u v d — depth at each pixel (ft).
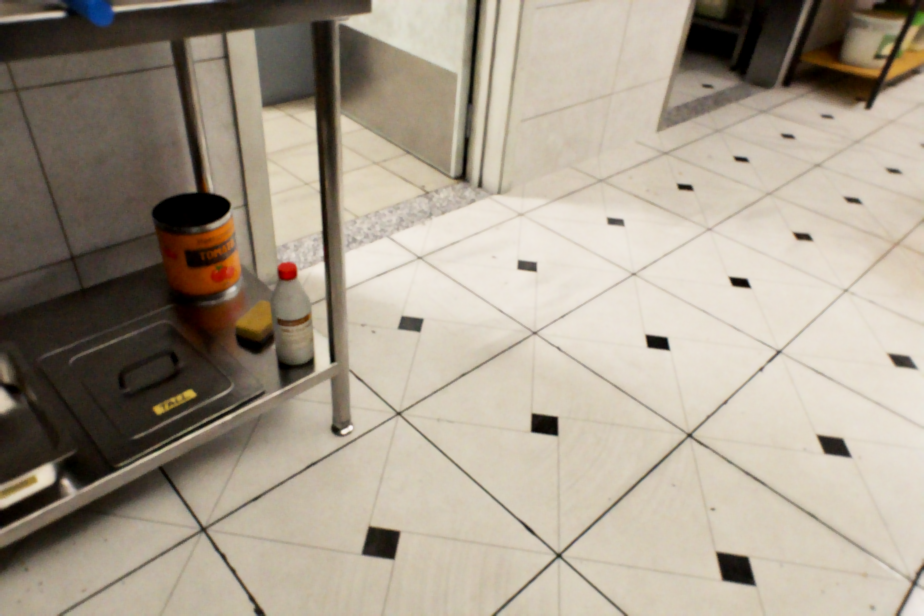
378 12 7.738
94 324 4.211
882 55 10.884
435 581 3.634
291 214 6.844
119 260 4.750
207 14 2.401
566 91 7.459
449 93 7.215
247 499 3.990
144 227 4.759
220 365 3.945
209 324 4.281
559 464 4.361
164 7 2.290
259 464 4.209
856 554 3.943
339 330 3.909
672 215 7.366
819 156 9.098
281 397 3.852
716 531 4.010
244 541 3.760
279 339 3.896
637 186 7.923
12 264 4.259
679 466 4.409
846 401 5.039
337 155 3.257
